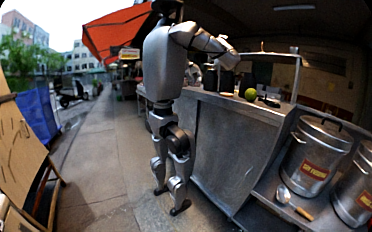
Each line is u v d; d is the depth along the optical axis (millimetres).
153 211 702
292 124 724
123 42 4328
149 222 610
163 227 587
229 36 4666
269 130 382
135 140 1658
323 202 234
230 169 580
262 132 409
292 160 411
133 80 4151
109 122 2217
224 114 568
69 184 711
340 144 194
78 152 1185
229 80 609
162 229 572
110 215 590
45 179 418
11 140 181
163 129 490
